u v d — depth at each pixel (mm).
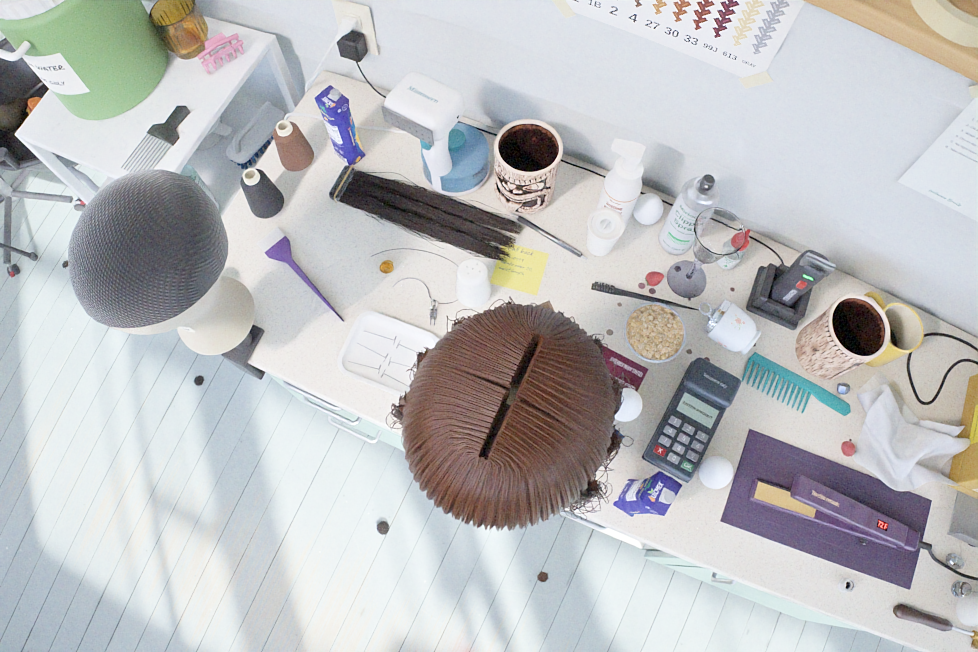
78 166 2175
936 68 631
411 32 999
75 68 904
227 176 1320
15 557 1749
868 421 951
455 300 1040
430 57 1034
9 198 2030
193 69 1070
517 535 1792
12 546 1760
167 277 644
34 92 1390
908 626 875
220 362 1945
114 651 1674
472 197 1096
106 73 946
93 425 1882
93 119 1030
